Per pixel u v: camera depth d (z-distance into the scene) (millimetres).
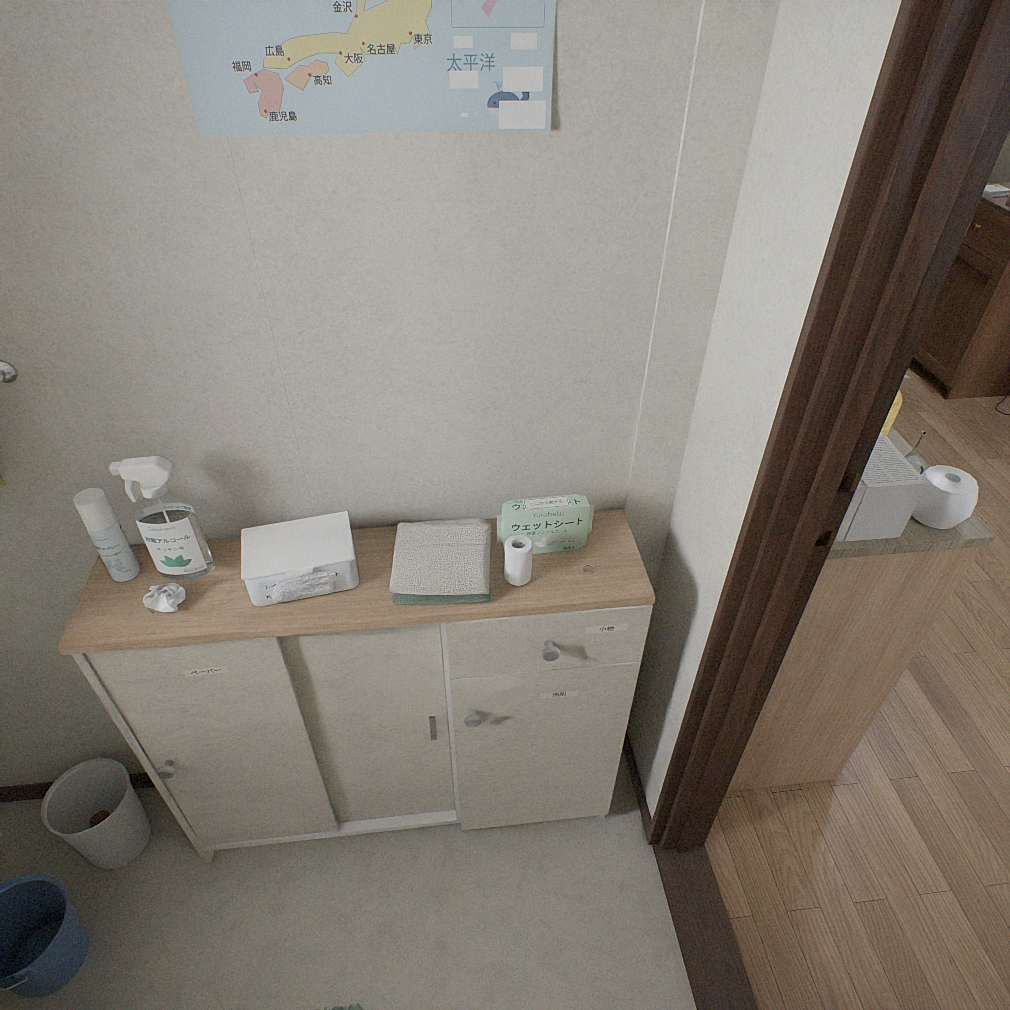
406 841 1635
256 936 1485
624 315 1056
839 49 707
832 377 813
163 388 1048
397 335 1035
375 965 1446
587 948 1470
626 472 1256
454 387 1103
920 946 1474
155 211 889
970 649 2056
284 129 845
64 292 941
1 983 1294
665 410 1168
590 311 1045
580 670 1245
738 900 1541
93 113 813
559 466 1230
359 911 1522
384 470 1193
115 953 1461
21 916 1446
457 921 1508
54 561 1241
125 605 1121
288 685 1216
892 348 782
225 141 847
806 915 1518
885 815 1684
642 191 940
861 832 1653
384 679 1265
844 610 1303
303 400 1088
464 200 922
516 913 1520
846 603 1290
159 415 1077
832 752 1658
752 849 1623
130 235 904
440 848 1623
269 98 822
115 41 772
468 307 1019
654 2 805
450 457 1191
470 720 1261
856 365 806
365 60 808
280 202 899
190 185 874
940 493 1185
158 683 1173
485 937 1485
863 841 1638
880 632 1362
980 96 621
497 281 999
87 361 1008
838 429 851
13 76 782
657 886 1562
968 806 1701
